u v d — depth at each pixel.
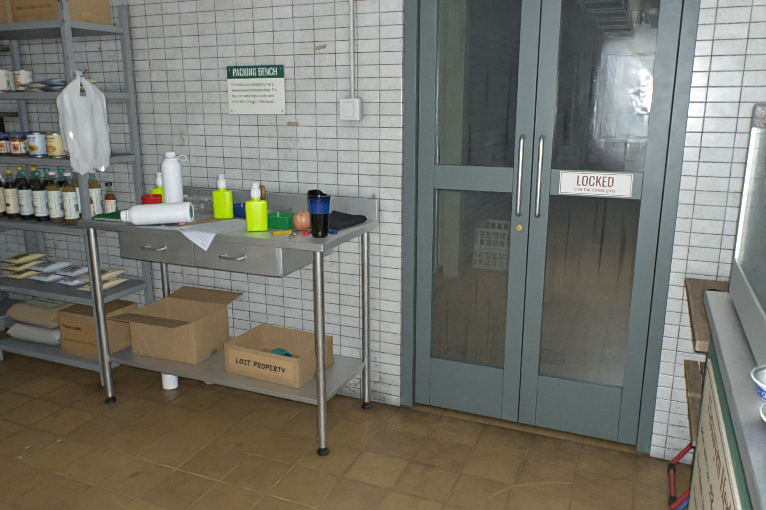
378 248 2.731
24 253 3.360
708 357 1.618
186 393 2.995
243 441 2.571
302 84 2.706
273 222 2.510
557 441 2.566
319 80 2.670
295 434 2.624
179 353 2.796
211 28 2.826
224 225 2.558
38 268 3.211
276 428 2.673
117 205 3.285
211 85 2.892
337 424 2.705
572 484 2.278
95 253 2.741
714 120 2.120
